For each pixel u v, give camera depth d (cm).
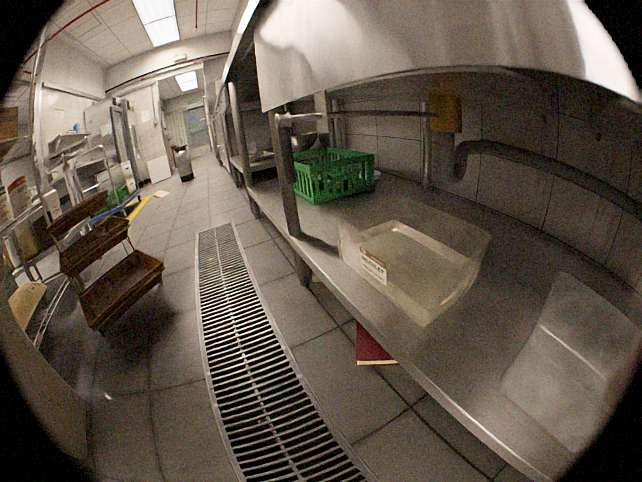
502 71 11.2
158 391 36.8
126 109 267.0
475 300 34.8
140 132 344.1
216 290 76.6
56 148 113.1
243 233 115.0
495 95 23.6
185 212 160.4
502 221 58.7
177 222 143.1
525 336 24.0
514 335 25.2
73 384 23.9
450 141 41.3
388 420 32.7
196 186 241.8
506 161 56.1
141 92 306.0
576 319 20.3
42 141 82.1
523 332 24.9
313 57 23.9
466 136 67.5
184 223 139.3
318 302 67.7
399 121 94.8
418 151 91.9
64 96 106.6
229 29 330.1
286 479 26.7
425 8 9.1
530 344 22.2
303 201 89.5
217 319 63.0
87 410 19.2
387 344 32.3
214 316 64.3
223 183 228.4
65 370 26.4
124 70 254.3
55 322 44.7
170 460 19.7
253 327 60.9
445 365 25.3
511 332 26.0
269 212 83.4
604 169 21.4
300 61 27.1
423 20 9.9
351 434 31.1
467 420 17.2
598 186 22.2
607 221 23.5
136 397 32.6
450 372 24.0
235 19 290.4
